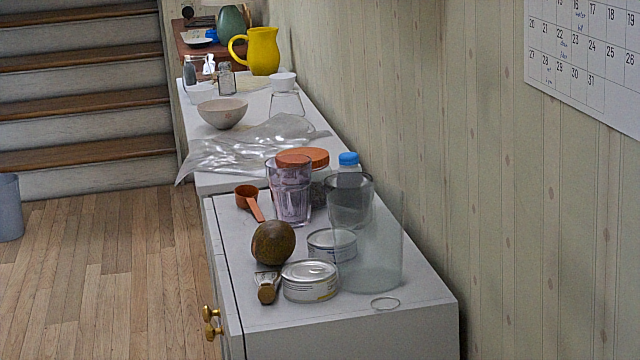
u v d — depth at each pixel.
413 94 1.545
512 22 1.075
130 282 3.445
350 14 1.966
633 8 0.793
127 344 2.985
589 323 0.969
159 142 4.540
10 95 4.745
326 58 2.319
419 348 1.391
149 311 3.202
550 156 1.015
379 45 1.741
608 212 0.894
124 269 3.564
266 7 3.435
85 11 5.009
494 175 1.202
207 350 2.909
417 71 1.503
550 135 1.008
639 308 0.856
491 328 1.292
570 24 0.917
